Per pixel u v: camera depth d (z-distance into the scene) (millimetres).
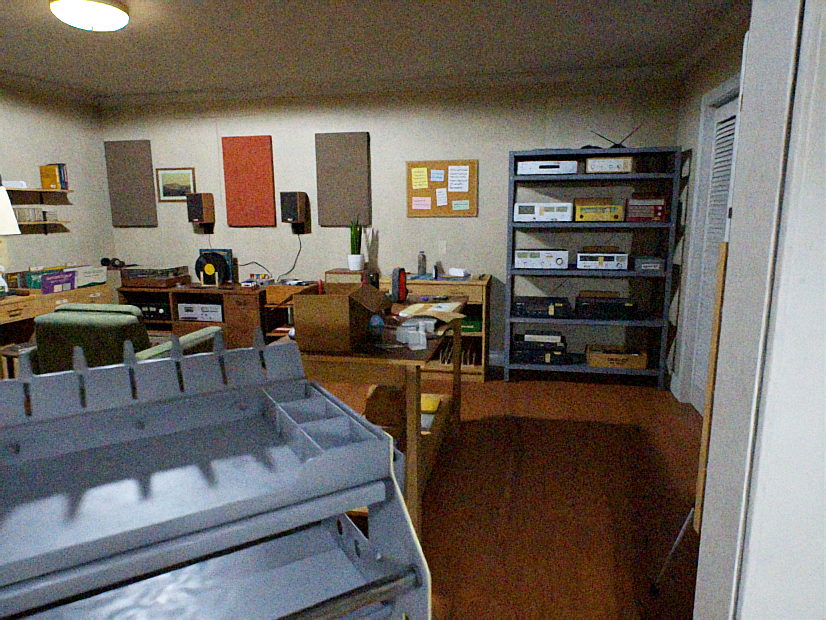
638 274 4036
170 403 993
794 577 608
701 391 3628
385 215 4816
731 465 657
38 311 4116
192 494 781
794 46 534
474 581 2039
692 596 1952
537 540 2288
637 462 2984
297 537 1103
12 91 4304
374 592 750
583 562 2144
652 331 4521
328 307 1978
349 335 1989
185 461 884
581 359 4482
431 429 2848
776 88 566
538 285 4659
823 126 525
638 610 1886
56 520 718
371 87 4626
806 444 580
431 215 4716
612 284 4536
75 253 4950
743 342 632
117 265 5149
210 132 5003
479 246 4700
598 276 4547
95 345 2992
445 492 2682
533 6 2916
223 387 1064
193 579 979
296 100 4790
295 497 761
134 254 5391
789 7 543
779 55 561
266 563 1022
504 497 2632
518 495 2649
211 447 936
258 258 5133
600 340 4638
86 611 903
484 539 2298
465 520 2439
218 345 1085
